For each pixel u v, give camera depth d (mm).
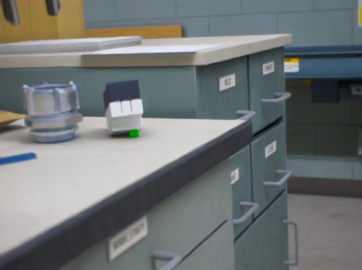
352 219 3074
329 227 2980
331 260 2593
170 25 3674
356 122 3339
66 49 1241
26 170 752
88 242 577
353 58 2733
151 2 3696
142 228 722
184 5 3614
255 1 3439
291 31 3389
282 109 1579
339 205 3300
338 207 3268
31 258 502
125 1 3764
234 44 1214
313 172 3487
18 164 787
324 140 3428
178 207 817
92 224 583
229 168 1018
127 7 3766
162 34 3659
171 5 3647
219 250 959
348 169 3404
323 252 2681
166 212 784
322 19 3310
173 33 3630
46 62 1191
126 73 1124
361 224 2997
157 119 1070
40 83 1205
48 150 862
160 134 934
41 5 1623
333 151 3419
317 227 2989
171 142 871
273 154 1516
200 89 1094
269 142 1483
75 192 645
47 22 1648
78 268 608
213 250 936
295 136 3491
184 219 835
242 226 1320
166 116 1108
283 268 1627
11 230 538
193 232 865
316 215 3161
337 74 2774
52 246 527
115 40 1290
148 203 685
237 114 1265
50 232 529
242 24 3494
